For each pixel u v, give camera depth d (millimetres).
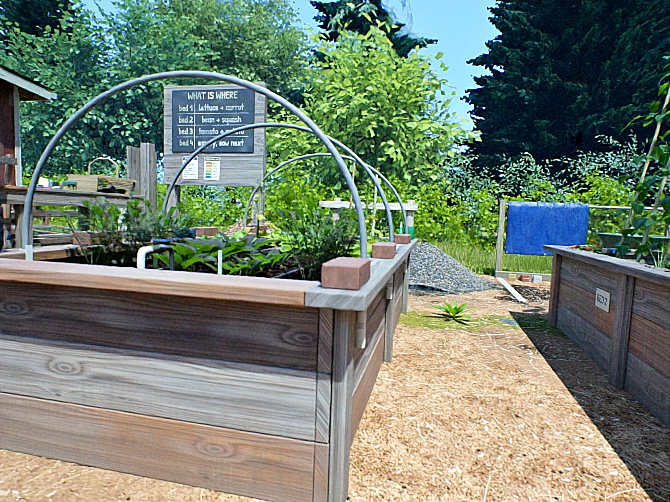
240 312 1102
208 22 18741
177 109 3922
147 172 3945
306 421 1085
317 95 11021
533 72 11219
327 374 1062
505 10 11414
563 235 5552
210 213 9866
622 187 7820
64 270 1121
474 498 1169
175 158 3971
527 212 5627
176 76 1394
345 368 1050
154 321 1161
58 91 11396
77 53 11574
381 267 1445
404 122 9378
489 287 4717
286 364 1085
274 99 1323
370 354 1753
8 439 1307
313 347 1065
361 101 9107
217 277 1102
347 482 1141
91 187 3254
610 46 10814
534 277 5351
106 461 1232
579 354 2490
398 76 8744
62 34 12053
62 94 11577
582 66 11340
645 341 1823
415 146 9374
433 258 4877
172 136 3954
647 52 10331
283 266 2069
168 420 1175
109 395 1212
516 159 11351
